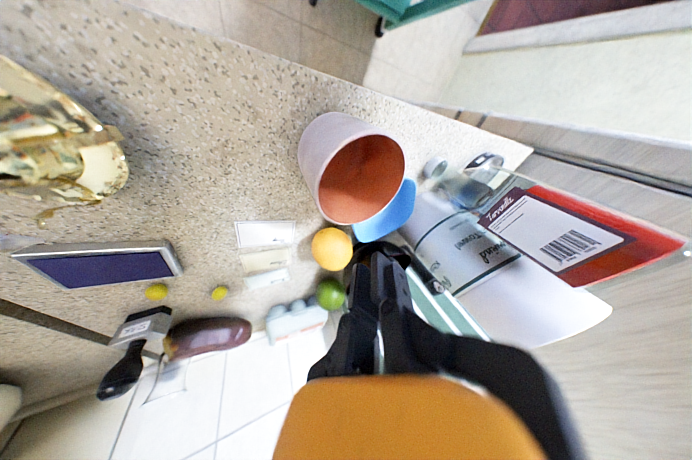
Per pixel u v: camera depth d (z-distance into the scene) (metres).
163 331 0.222
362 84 0.877
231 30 0.603
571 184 0.305
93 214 0.131
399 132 0.183
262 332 0.452
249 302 0.323
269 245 0.231
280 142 0.145
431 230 0.240
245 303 0.319
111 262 0.150
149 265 0.167
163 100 0.103
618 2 1.102
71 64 0.084
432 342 0.057
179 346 0.249
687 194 0.227
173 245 0.176
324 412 0.059
